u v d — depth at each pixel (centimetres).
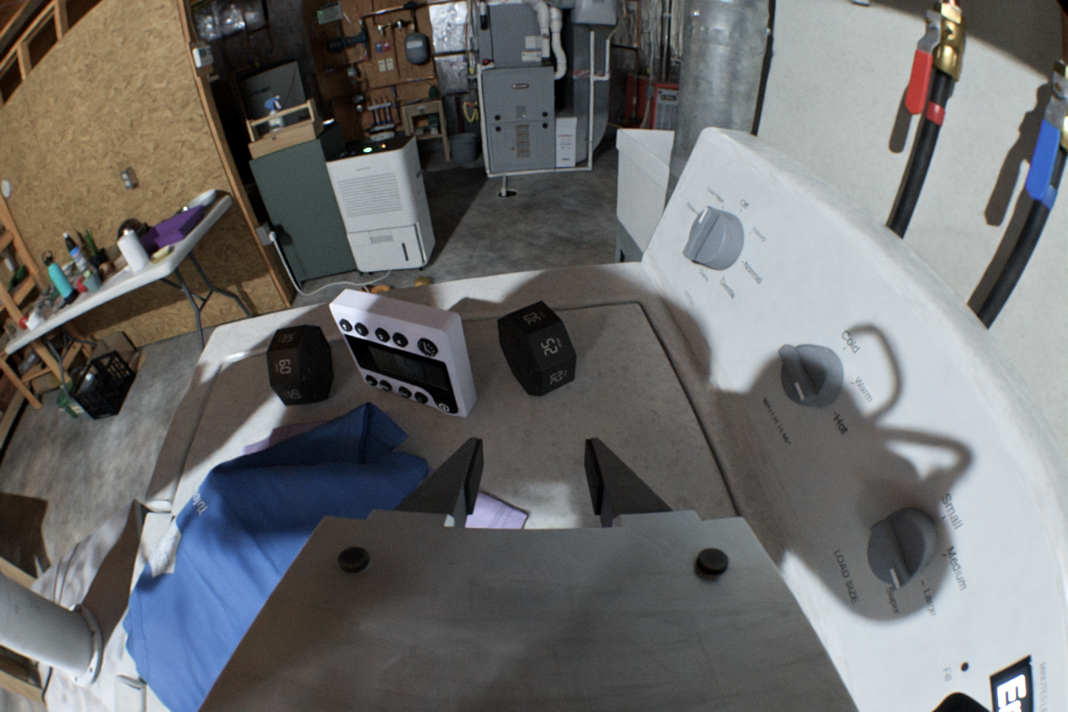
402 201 171.6
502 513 25.6
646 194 99.2
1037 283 10.1
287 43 240.5
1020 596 5.1
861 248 17.6
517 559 6.8
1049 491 5.3
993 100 8.3
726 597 5.4
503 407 31.8
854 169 28.0
